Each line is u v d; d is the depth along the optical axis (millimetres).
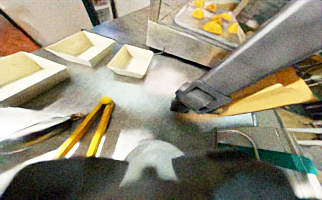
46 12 884
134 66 300
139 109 227
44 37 949
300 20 61
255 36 75
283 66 77
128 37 381
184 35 298
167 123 226
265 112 1769
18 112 166
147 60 330
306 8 58
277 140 135
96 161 53
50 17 924
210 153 52
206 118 264
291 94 151
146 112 228
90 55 278
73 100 200
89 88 223
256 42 76
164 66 341
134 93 248
